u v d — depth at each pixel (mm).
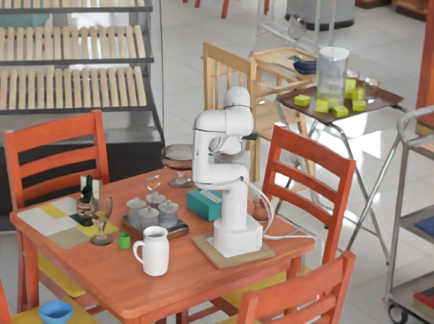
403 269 4630
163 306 2980
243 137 3373
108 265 3135
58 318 3296
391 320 4247
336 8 7890
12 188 3732
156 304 2958
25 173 3755
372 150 5843
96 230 3334
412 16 8292
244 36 7730
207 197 3446
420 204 5233
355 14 8355
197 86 6715
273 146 3834
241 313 2756
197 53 7333
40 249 3388
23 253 3793
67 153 3856
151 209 3305
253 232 3188
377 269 4624
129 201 3358
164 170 3771
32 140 3753
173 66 7062
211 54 4752
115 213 3449
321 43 7628
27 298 3557
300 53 5103
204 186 3111
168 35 7699
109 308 3074
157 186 3323
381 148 5873
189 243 3275
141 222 3389
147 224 3357
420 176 5542
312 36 7779
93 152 3915
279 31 7188
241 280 3214
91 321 3378
